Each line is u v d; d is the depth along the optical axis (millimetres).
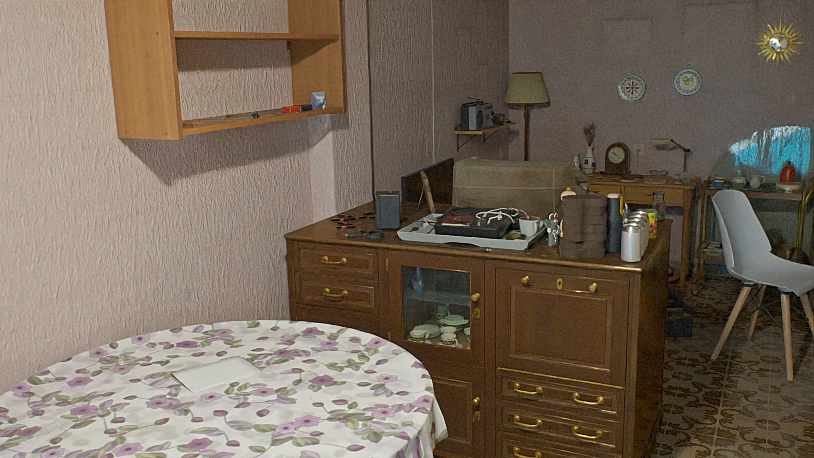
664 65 5493
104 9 2401
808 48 5089
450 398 2989
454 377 2960
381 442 1787
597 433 2748
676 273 5516
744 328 4555
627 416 2693
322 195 3533
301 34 2946
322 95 3234
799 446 3207
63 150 2302
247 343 2430
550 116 5920
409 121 4441
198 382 2134
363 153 3726
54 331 2320
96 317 2462
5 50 2106
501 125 5298
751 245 4248
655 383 3181
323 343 2415
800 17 5073
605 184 5396
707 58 5363
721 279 5519
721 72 5343
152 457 1749
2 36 2095
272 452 1759
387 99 4173
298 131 3421
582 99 5789
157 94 2376
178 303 2801
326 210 3541
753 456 3137
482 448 2971
